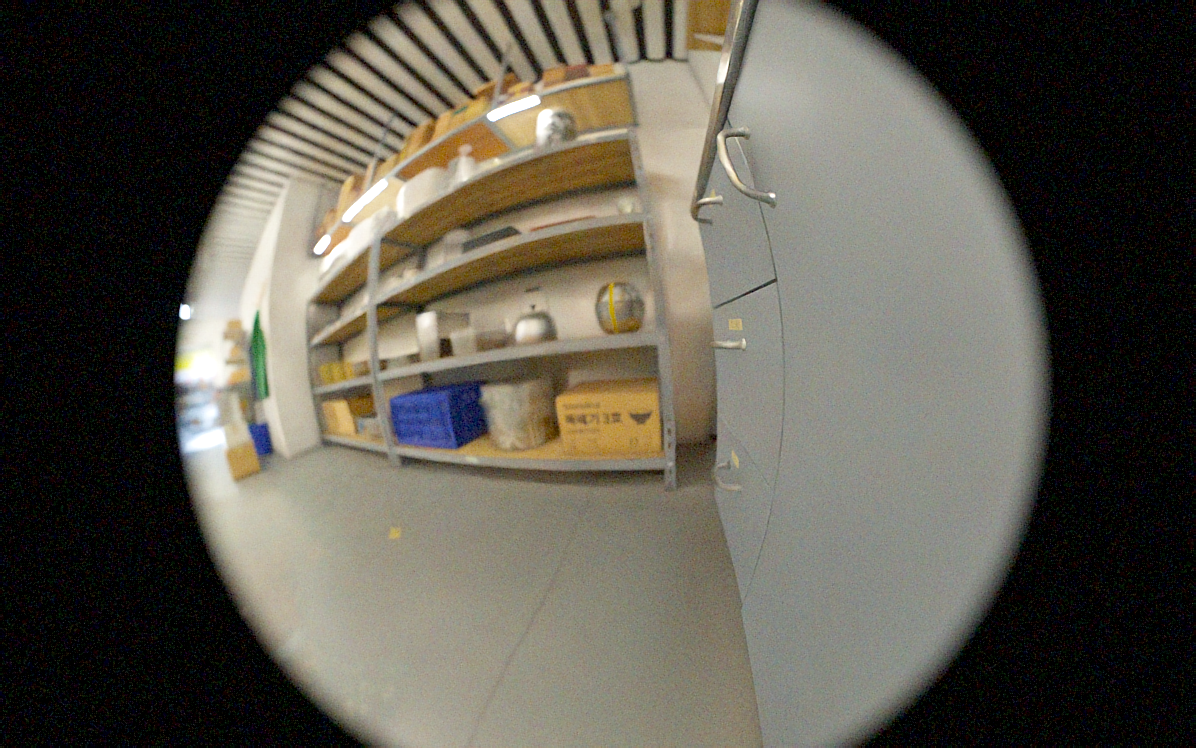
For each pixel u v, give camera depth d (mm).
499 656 301
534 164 905
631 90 769
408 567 504
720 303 537
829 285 151
